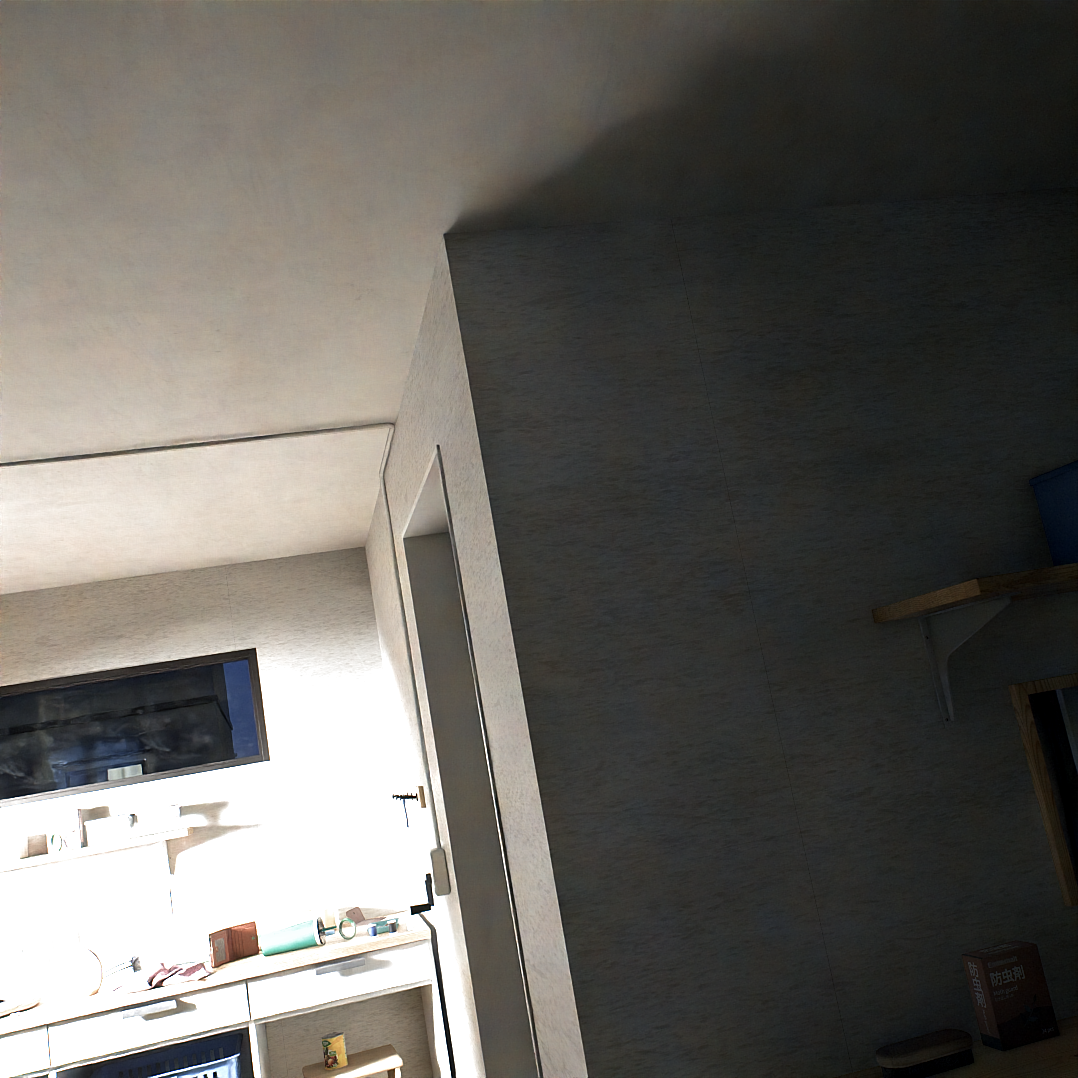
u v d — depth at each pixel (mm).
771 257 2079
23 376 2257
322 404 2738
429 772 3266
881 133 1884
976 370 2116
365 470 3409
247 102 1491
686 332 2012
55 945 3971
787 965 1809
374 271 2058
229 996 3591
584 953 1749
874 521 2007
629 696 1850
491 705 2117
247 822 4253
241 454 3027
